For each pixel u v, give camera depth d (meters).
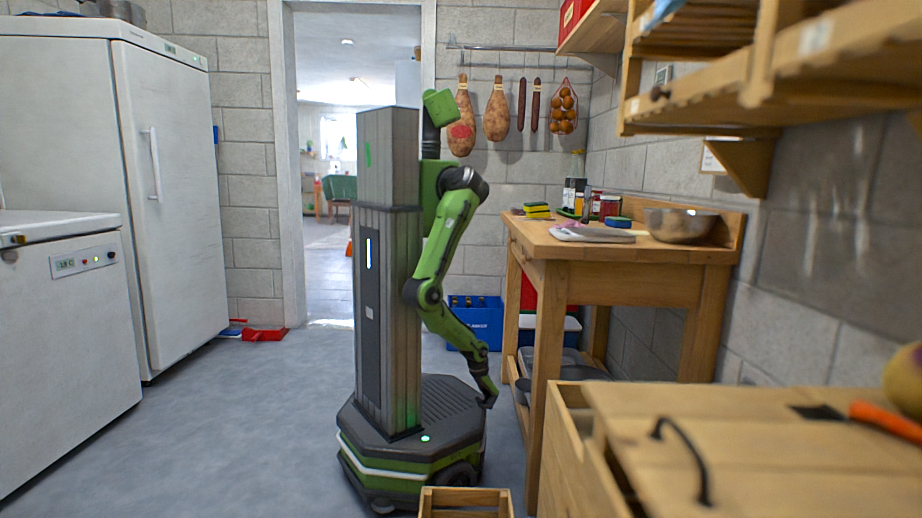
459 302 2.743
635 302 1.204
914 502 0.441
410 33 4.111
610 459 0.667
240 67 2.506
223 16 2.451
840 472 0.483
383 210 1.170
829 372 0.859
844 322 0.830
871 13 0.394
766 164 1.029
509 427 1.797
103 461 1.519
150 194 1.869
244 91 2.533
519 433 1.758
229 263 2.746
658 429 0.528
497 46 2.331
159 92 1.905
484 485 1.460
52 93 1.731
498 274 2.751
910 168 0.714
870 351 0.773
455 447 1.290
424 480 1.255
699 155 1.350
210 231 2.327
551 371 1.235
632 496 0.706
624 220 1.508
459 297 2.736
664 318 1.545
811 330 0.903
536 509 1.329
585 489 0.690
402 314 1.230
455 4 2.432
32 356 1.357
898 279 0.728
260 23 2.458
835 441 0.541
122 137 1.777
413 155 1.175
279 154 2.592
